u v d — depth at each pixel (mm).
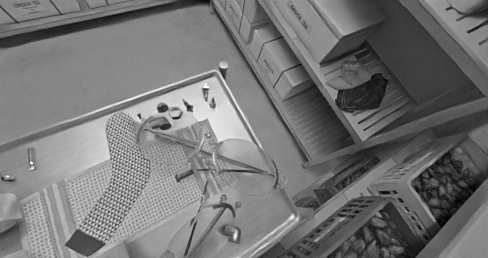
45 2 1212
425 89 1001
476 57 478
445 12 513
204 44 1648
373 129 912
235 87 1564
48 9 1249
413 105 1014
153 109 500
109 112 474
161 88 500
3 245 360
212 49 1646
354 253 614
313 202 1092
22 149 416
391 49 1061
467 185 787
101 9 1385
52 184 406
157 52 1536
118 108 479
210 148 491
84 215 396
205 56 1609
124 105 482
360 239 636
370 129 909
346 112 915
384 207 660
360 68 997
